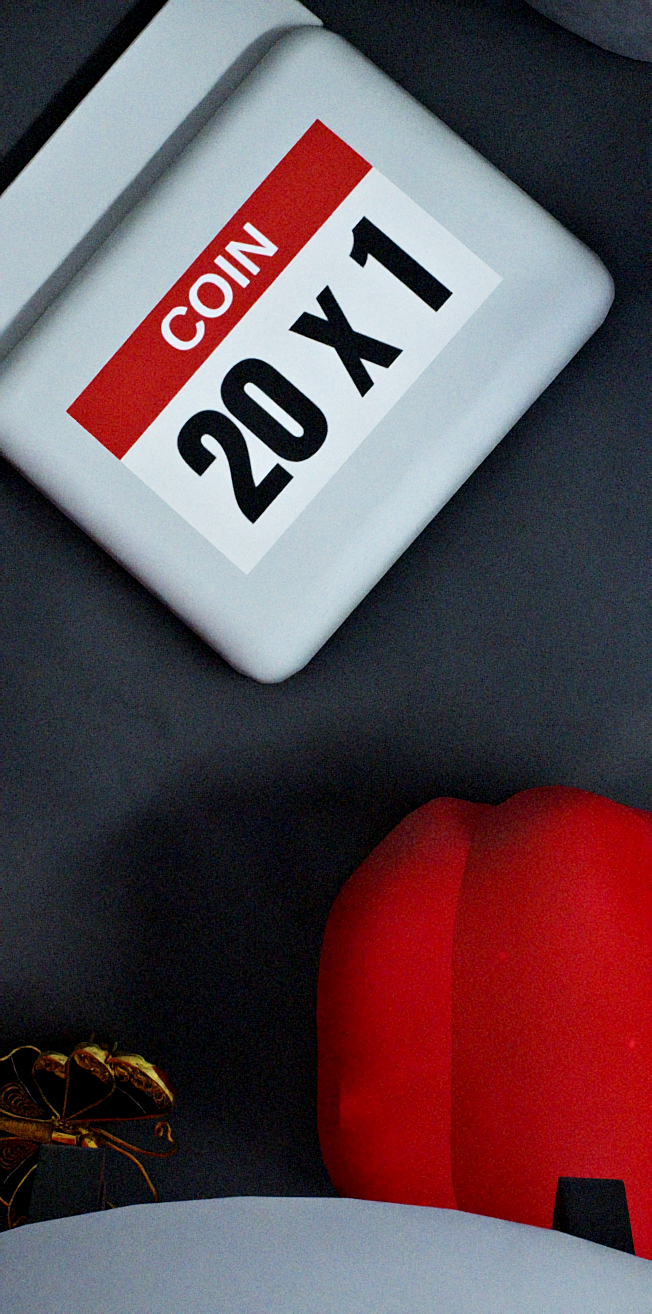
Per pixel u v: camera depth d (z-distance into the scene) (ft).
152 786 1.815
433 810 1.663
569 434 1.782
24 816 1.826
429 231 1.734
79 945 1.821
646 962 1.567
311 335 1.743
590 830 1.600
